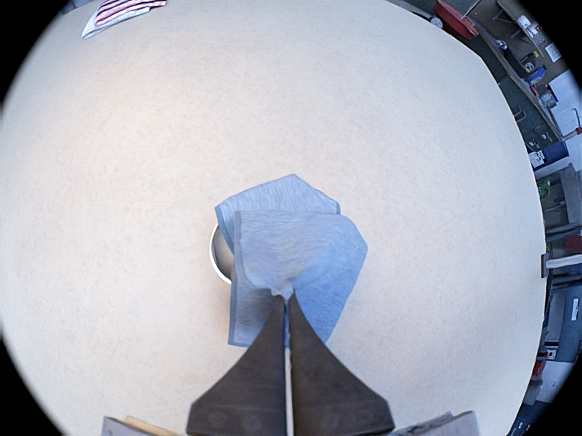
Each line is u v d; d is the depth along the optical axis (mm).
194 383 165
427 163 269
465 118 324
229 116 222
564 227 1056
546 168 1497
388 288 222
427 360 216
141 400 145
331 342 199
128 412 135
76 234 163
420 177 260
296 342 89
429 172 266
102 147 185
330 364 77
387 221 236
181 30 235
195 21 244
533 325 292
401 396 201
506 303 268
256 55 247
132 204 184
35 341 113
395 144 262
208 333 179
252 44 251
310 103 246
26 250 135
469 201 278
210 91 224
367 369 200
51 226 154
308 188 203
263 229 167
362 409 56
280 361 79
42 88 164
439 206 259
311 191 203
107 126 190
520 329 273
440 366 218
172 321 173
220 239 197
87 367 135
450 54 391
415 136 274
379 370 203
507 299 270
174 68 220
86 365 136
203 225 196
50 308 136
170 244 187
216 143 213
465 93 352
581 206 810
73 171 172
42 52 164
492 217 288
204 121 215
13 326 100
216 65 232
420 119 285
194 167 204
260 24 264
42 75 164
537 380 974
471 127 323
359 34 306
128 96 201
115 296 164
